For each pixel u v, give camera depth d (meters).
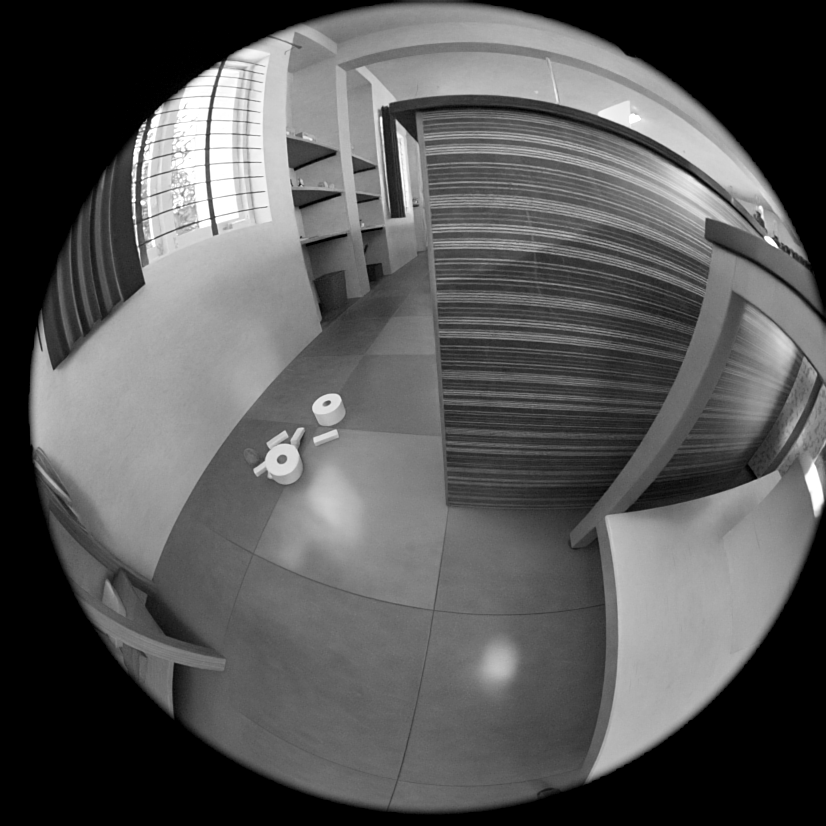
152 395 0.570
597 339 0.336
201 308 0.776
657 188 0.150
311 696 0.279
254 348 1.187
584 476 0.561
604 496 0.448
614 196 0.190
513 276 0.304
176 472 0.685
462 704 0.292
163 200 0.357
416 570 0.590
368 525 0.698
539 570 0.551
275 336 1.352
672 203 0.154
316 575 0.570
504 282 0.312
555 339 0.353
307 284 1.587
